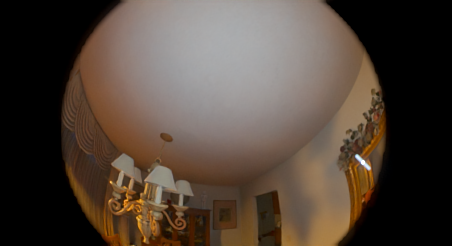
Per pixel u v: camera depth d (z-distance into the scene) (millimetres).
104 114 543
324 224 252
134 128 716
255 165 1281
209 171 1438
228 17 229
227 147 911
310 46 254
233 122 677
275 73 415
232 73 433
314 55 283
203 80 458
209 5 178
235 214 1911
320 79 378
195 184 2267
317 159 736
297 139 849
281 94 504
